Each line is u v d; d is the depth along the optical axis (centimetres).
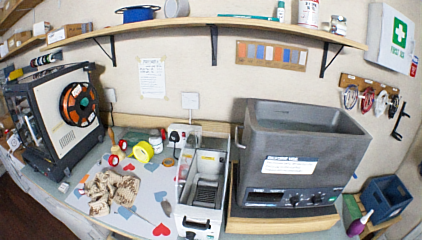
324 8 53.9
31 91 38.9
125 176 59.0
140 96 89.4
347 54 60.3
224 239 41.9
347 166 31.8
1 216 74.1
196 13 66.4
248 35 67.4
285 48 66.0
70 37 59.7
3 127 80.3
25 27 77.5
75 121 60.0
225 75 77.4
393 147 74.1
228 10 63.8
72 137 62.3
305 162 33.1
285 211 41.6
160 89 85.5
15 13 57.9
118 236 66.0
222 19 47.1
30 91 38.5
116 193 52.7
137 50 78.0
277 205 40.4
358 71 62.1
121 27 52.2
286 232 40.9
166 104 89.2
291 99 76.7
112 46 77.8
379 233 72.0
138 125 96.1
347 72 64.1
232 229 42.5
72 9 69.9
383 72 57.5
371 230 62.3
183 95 84.0
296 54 65.9
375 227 62.7
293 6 57.3
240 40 68.3
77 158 65.2
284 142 31.7
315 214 38.7
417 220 40.1
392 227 64.6
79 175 59.8
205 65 76.8
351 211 80.0
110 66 84.1
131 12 53.1
